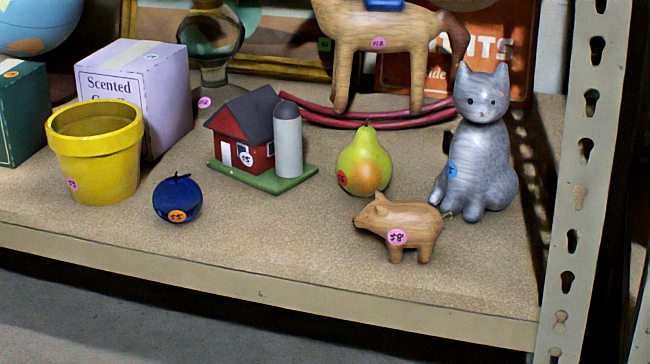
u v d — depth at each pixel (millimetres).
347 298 723
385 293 707
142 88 879
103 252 804
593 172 592
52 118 831
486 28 1011
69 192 861
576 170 596
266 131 849
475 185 769
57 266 1271
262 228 786
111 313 1162
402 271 715
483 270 710
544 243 742
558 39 1061
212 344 1096
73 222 806
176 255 772
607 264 1169
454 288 689
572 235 752
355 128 964
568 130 586
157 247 777
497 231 765
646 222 912
